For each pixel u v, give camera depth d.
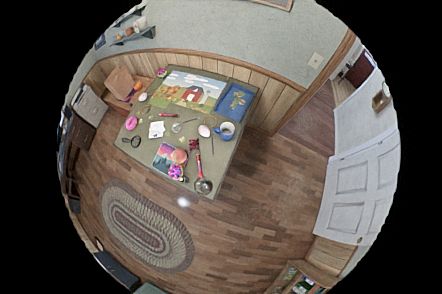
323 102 1.918
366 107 0.963
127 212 1.190
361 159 0.887
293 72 0.686
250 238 1.257
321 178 1.511
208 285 1.000
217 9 0.407
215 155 0.748
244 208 1.354
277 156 1.547
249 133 1.600
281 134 1.634
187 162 0.724
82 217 0.891
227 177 1.436
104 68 1.153
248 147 1.549
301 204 1.399
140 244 1.084
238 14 0.424
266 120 1.346
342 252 0.617
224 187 1.404
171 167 0.663
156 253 1.082
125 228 1.114
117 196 1.225
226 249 1.201
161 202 1.294
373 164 0.665
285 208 1.377
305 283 0.621
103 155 1.348
